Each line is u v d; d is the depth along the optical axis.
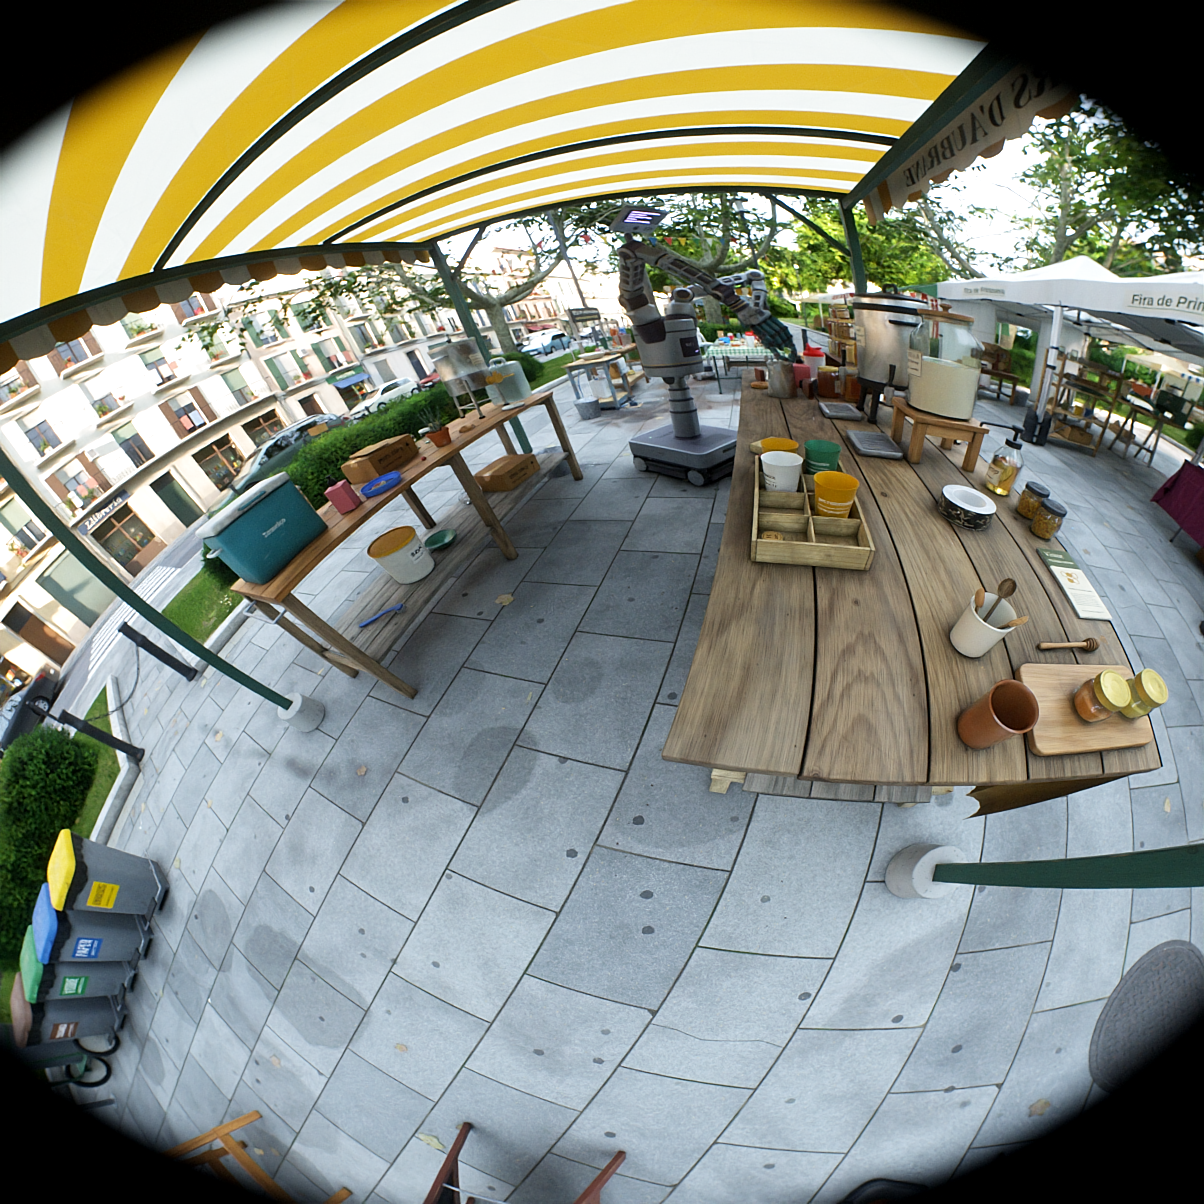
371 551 1.569
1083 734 0.185
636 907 0.751
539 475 2.253
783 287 29.555
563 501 2.475
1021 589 0.373
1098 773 0.148
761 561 0.561
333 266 1.019
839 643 0.425
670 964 0.574
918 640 0.389
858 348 0.754
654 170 0.606
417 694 1.536
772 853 0.787
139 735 1.755
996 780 0.224
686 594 1.619
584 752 1.195
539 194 0.858
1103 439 1.779
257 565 0.985
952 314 0.340
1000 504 0.515
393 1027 0.380
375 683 1.640
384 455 1.477
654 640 1.482
